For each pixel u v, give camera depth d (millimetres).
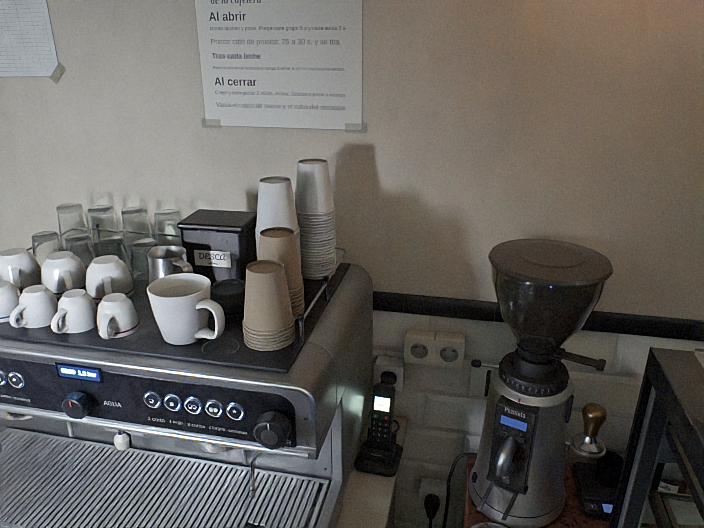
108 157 1288
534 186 1112
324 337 906
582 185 1092
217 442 838
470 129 1098
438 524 1487
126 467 1059
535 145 1083
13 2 1196
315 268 1083
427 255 1213
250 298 826
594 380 1239
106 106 1242
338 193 1204
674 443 835
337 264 1066
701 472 634
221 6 1108
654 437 863
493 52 1038
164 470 1052
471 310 1230
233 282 986
